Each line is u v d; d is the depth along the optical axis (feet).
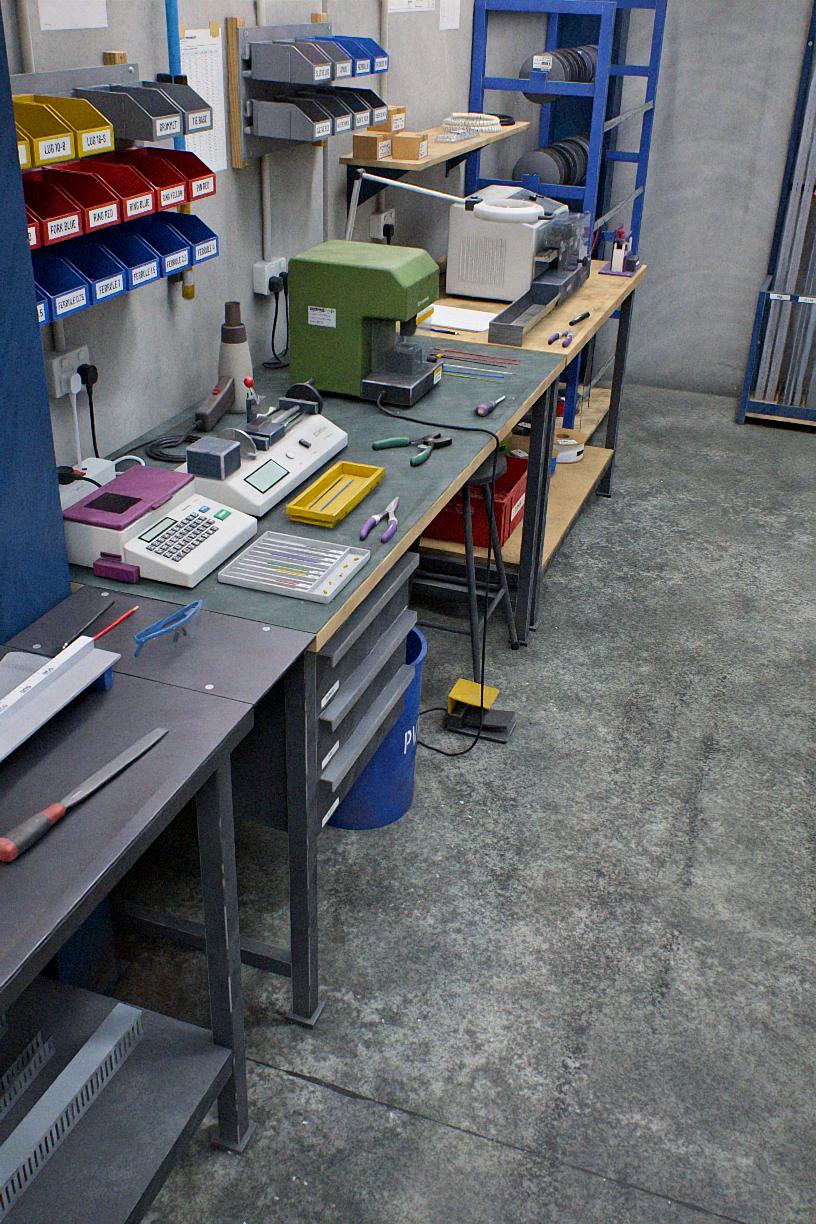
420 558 12.327
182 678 5.679
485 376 10.068
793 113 17.136
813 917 8.600
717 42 17.070
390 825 9.368
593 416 17.634
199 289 9.037
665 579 13.356
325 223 11.023
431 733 10.515
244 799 7.093
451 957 8.137
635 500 15.343
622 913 8.573
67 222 6.266
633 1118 7.036
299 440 7.966
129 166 7.008
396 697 7.739
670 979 8.023
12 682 5.488
